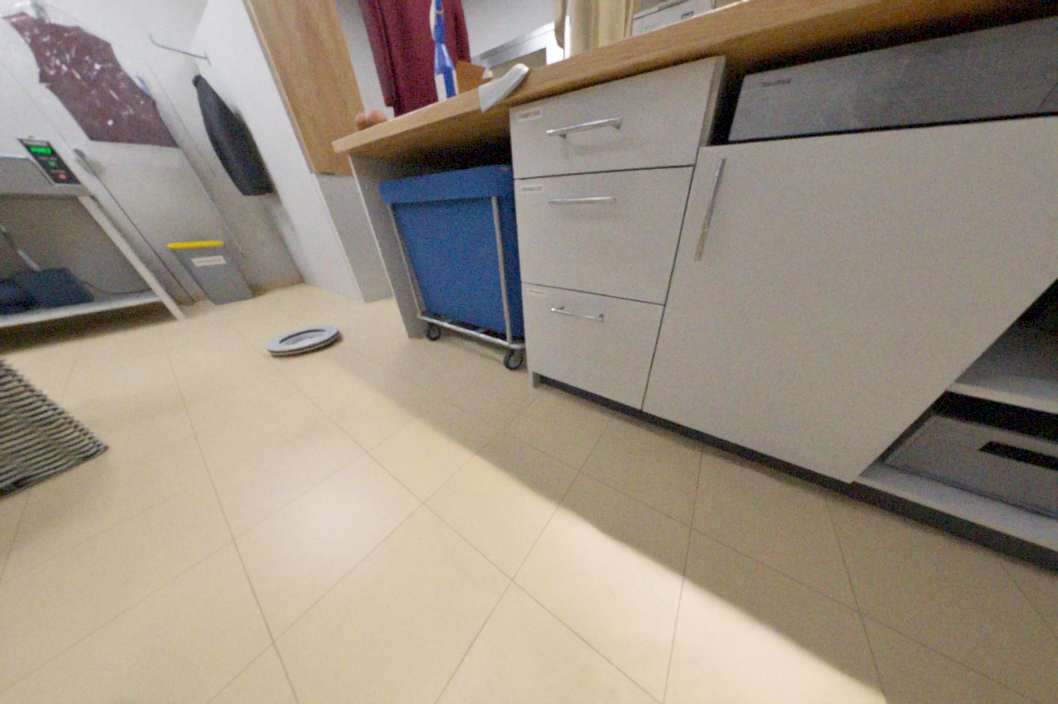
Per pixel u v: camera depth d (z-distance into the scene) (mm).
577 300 729
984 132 296
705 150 444
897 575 486
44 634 412
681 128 447
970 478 507
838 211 391
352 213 1842
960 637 409
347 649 409
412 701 364
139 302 1620
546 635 427
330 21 1456
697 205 486
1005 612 433
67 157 1588
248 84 1582
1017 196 303
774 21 329
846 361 467
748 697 364
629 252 594
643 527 581
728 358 580
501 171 743
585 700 365
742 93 407
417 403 970
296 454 758
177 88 1846
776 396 560
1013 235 316
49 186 1279
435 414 917
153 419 886
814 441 558
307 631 427
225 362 1247
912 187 343
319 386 1066
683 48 385
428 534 568
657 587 483
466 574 503
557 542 555
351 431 842
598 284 672
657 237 548
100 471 697
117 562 507
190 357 1294
